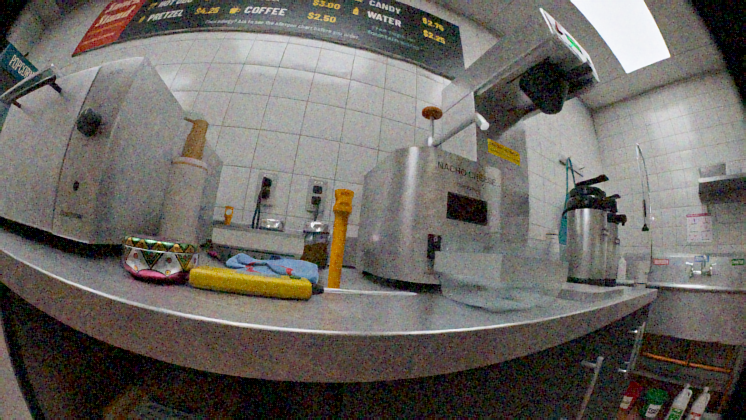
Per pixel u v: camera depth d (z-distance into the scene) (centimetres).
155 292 15.2
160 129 28.8
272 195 82.2
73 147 15.6
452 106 79.8
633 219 123.9
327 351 15.1
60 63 42.2
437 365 17.3
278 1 81.1
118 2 50.6
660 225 95.5
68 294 9.6
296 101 85.7
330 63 89.5
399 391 19.6
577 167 135.1
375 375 15.9
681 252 72.6
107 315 10.9
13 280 6.2
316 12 86.1
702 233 50.9
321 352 15.0
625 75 90.8
